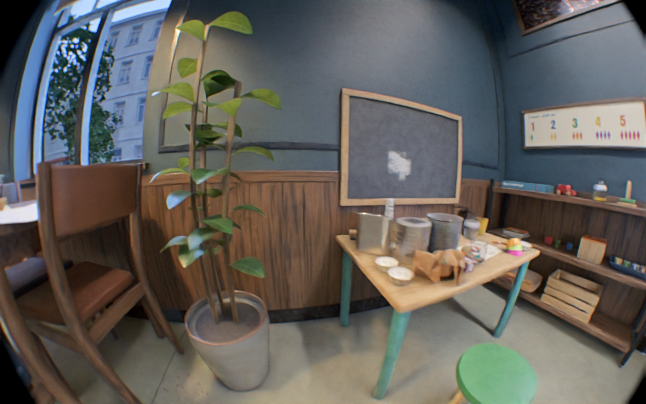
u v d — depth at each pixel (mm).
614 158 425
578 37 407
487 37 1022
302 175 857
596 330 355
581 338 440
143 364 479
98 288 351
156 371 476
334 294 1004
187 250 472
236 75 709
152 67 581
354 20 783
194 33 365
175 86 339
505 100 1133
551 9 474
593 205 484
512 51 931
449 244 602
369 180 936
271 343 799
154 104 626
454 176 1079
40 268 276
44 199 150
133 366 445
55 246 177
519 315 811
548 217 897
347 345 814
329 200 911
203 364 597
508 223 1229
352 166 903
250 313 635
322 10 734
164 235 733
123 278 454
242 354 469
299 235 902
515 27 815
